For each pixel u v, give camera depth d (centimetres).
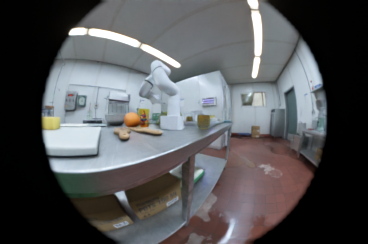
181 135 30.3
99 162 6.6
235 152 183.6
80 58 72.4
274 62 130.7
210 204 53.0
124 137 18.4
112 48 122.2
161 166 13.4
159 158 13.2
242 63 209.7
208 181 73.6
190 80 283.1
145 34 117.1
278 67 139.7
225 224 23.2
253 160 124.8
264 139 245.3
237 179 85.3
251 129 329.5
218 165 106.0
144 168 10.7
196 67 283.5
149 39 136.5
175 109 48.5
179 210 37.2
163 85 40.0
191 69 299.9
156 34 124.4
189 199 28.0
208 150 216.7
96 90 161.5
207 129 46.1
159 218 27.2
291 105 138.9
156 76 41.4
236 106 394.2
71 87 77.5
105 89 188.0
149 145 17.7
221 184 83.2
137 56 193.5
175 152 16.5
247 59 180.7
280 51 73.9
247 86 349.1
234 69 259.8
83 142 7.1
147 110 52.1
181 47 178.9
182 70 308.9
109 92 185.0
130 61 209.4
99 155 8.2
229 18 66.4
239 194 56.5
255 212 21.6
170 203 41.4
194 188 64.2
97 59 130.6
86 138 9.3
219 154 184.7
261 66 185.4
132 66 241.7
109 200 17.4
